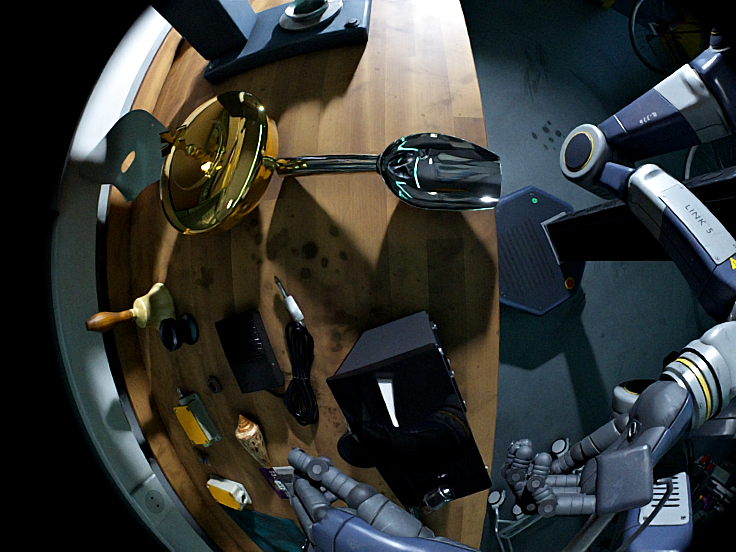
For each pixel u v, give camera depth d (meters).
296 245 0.288
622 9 1.165
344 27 0.241
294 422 0.298
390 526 0.102
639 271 1.260
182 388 0.286
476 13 1.133
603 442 0.144
